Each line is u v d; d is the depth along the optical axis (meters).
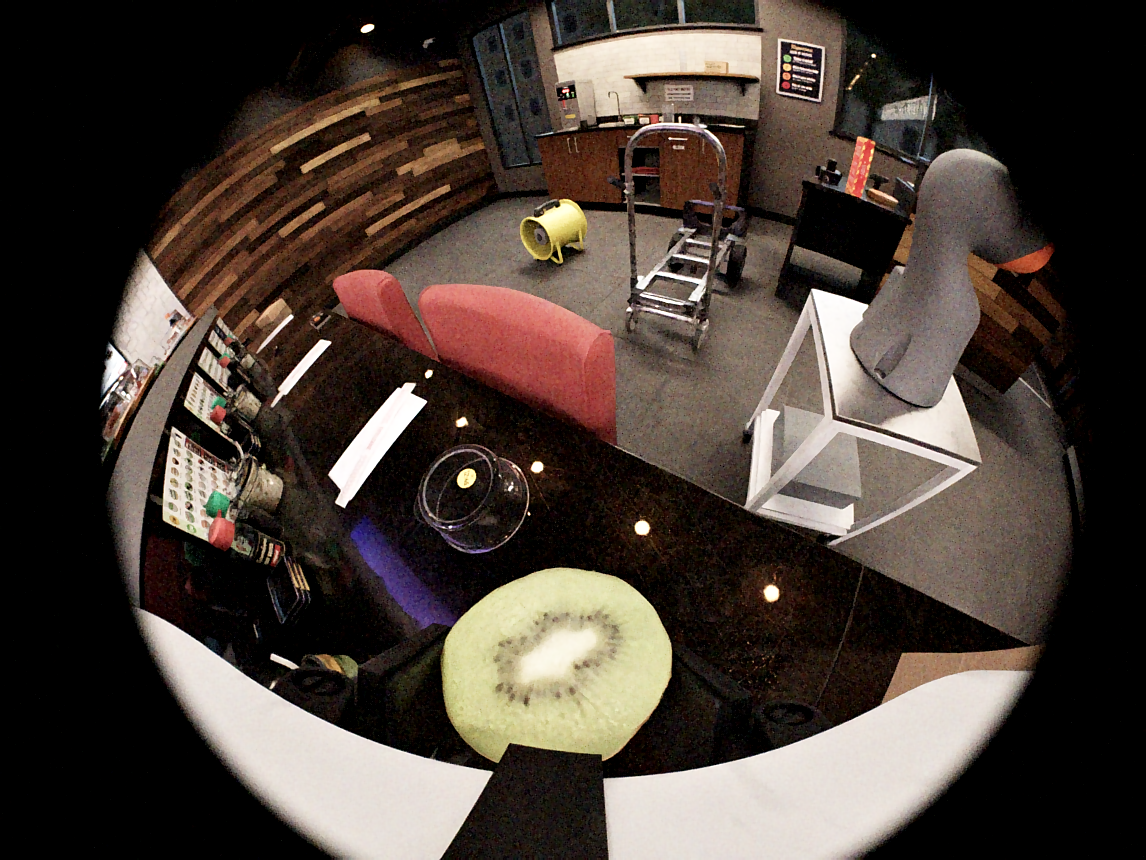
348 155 1.863
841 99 1.079
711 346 1.464
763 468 0.854
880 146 1.199
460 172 3.128
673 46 1.340
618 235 2.361
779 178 2.016
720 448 1.151
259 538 0.281
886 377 0.402
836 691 0.192
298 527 0.368
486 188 3.601
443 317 0.497
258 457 0.466
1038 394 0.916
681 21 1.085
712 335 1.508
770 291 1.692
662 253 2.081
